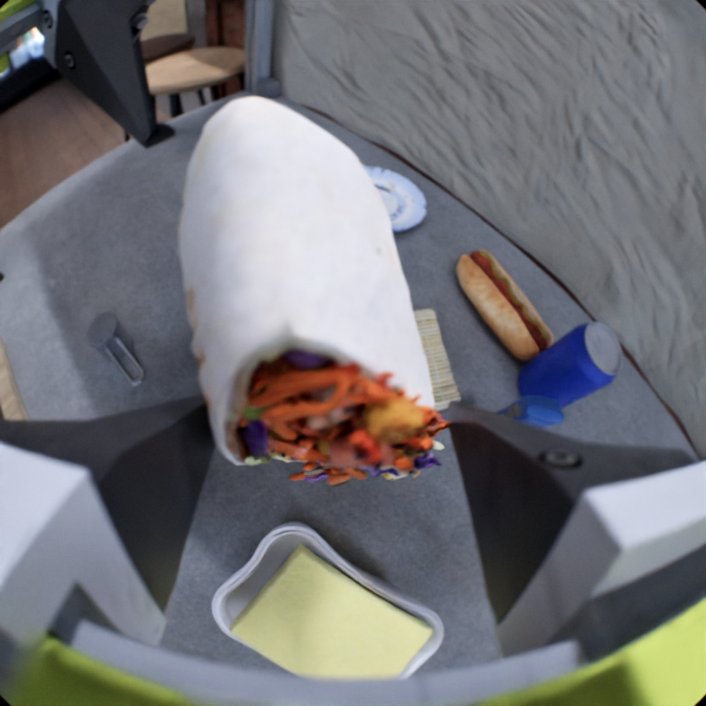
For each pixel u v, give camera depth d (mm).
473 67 331
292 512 290
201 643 220
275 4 416
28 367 294
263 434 77
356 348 57
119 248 378
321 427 72
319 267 53
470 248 457
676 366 364
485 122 380
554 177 363
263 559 195
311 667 143
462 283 399
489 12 255
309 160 57
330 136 71
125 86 66
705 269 265
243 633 147
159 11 1407
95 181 427
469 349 388
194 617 231
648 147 244
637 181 282
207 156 53
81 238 377
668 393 396
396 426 62
